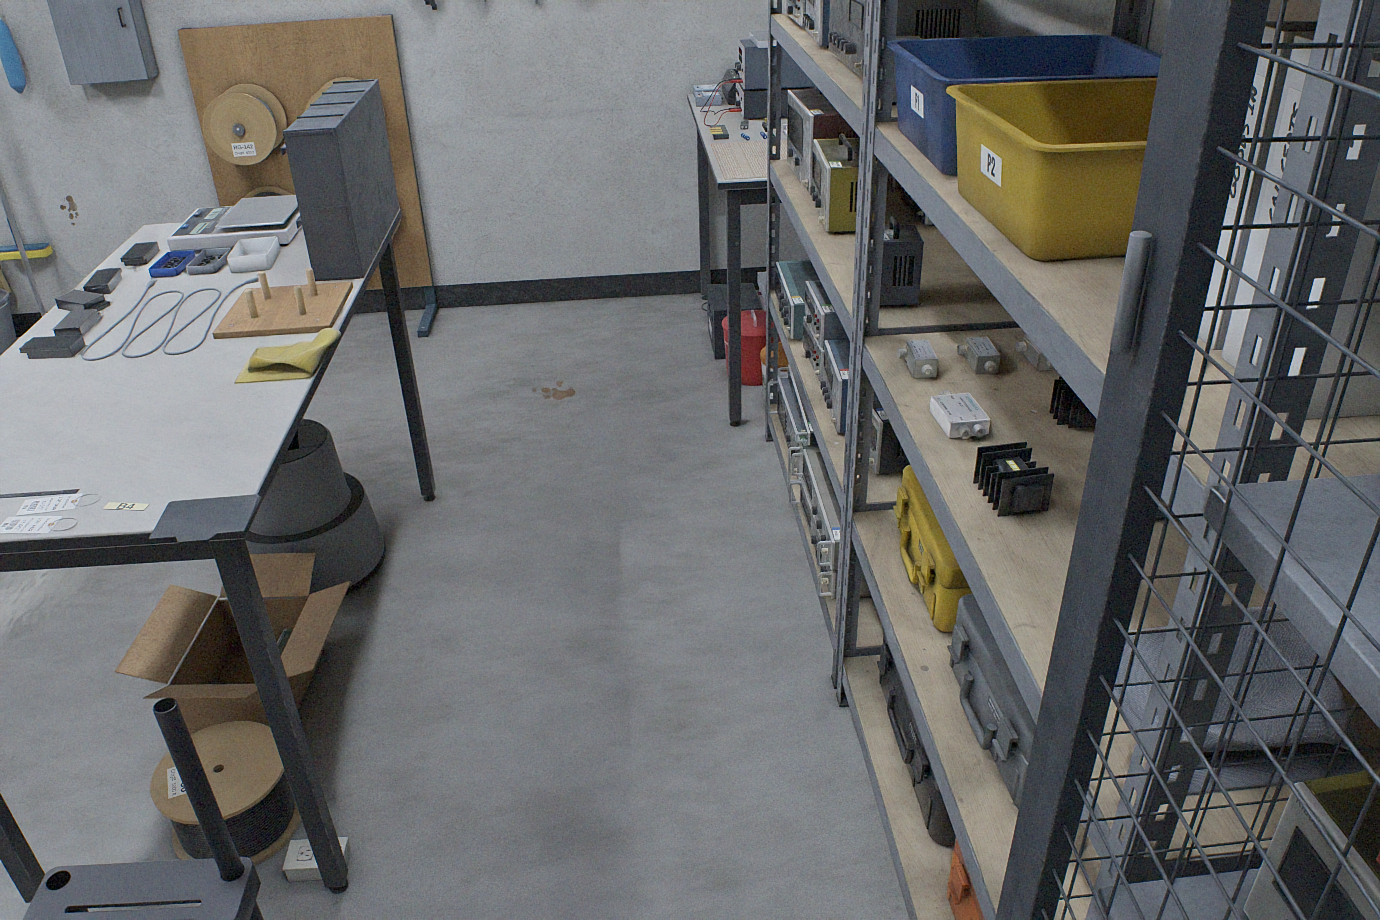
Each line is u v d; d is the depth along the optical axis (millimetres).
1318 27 623
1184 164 531
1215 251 544
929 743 1669
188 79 3975
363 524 2867
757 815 2179
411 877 2068
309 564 2621
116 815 2210
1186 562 833
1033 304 1127
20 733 2422
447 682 2547
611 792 2243
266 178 4151
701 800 2217
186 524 1545
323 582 2792
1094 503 676
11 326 4189
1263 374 496
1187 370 580
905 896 1892
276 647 1751
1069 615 727
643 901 2009
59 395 1935
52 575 2957
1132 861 876
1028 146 1137
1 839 1898
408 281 4418
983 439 1657
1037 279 1170
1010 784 1537
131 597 2862
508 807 2214
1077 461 1593
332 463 2791
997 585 1344
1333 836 713
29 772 2317
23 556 1597
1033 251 1210
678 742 2360
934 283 2209
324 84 3965
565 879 2057
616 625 2712
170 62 3938
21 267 4294
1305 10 1309
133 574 2953
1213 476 785
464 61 4027
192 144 4101
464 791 2254
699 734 2379
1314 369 707
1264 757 1078
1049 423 1694
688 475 3319
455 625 2729
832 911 1977
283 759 1840
